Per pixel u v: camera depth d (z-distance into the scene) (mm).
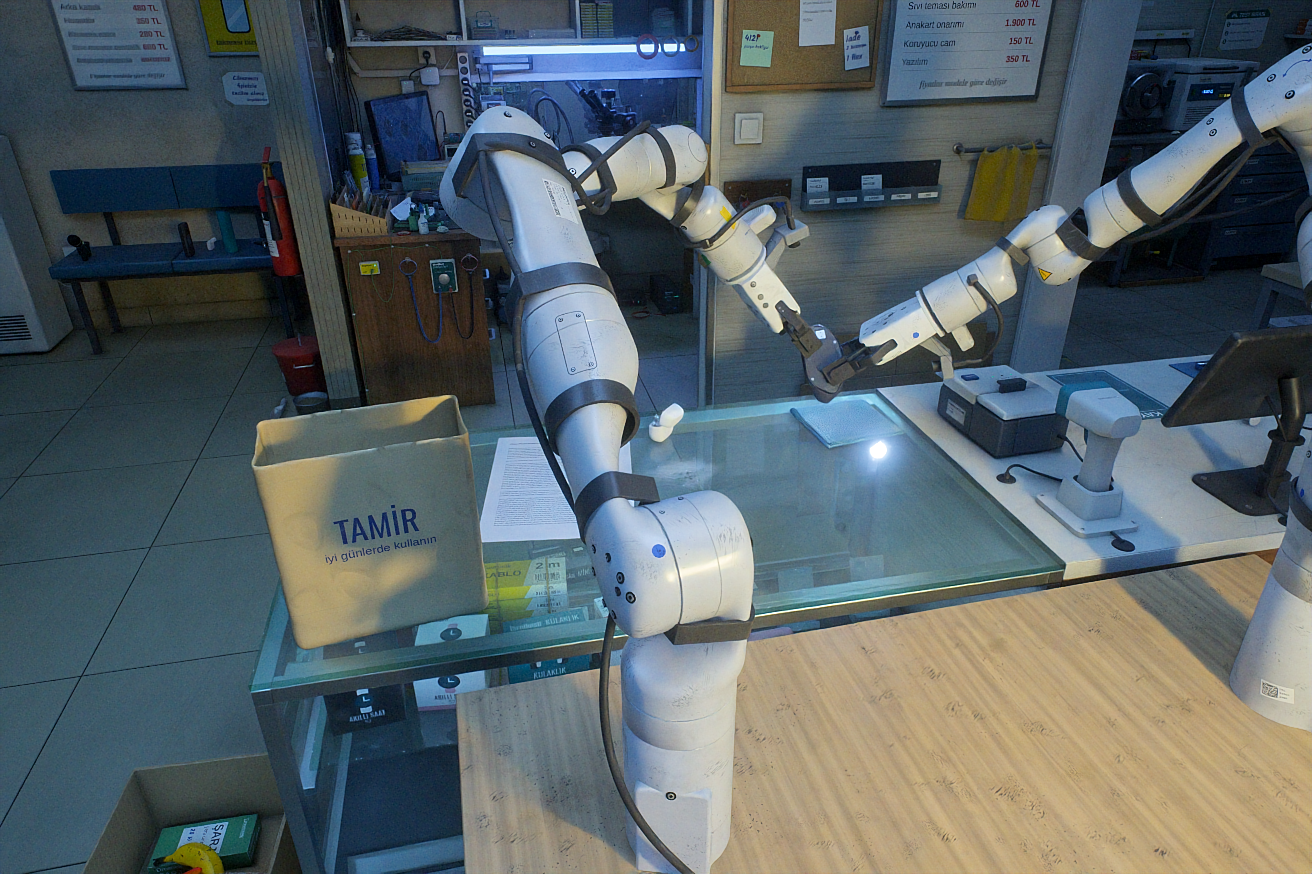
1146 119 4779
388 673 935
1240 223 5236
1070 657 954
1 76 4030
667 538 592
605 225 4939
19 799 1931
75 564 2715
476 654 956
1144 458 1324
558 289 694
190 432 3516
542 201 743
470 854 741
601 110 4344
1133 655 957
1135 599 1044
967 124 2523
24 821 1880
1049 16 2422
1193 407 1184
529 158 766
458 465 915
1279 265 2685
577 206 865
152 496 3073
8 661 2326
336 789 1260
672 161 1012
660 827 700
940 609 1028
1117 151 4739
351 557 921
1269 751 838
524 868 729
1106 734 856
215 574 2661
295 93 3060
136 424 3583
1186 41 5183
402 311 3475
